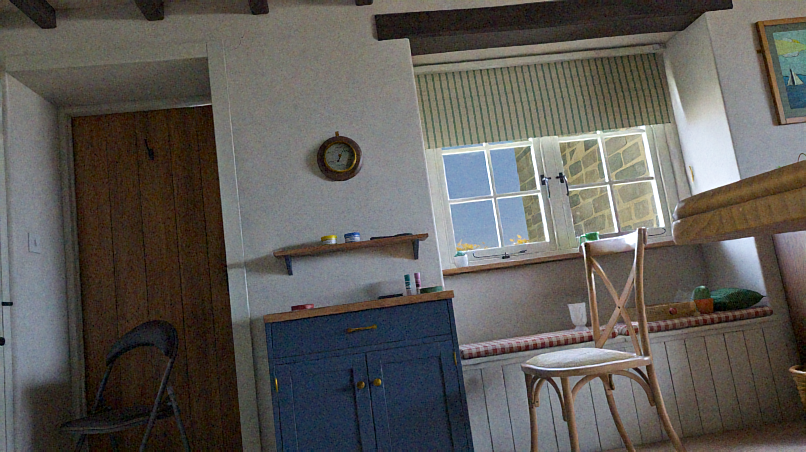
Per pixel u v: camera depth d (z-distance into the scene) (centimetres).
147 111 300.7
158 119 300.6
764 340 258.2
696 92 298.8
